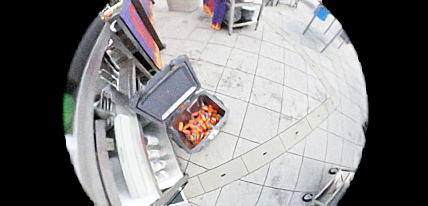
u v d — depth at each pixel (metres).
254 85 1.171
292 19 1.724
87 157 0.189
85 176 0.148
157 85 0.550
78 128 0.181
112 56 0.760
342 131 0.941
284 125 1.019
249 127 1.029
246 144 0.981
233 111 1.084
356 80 1.204
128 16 0.555
